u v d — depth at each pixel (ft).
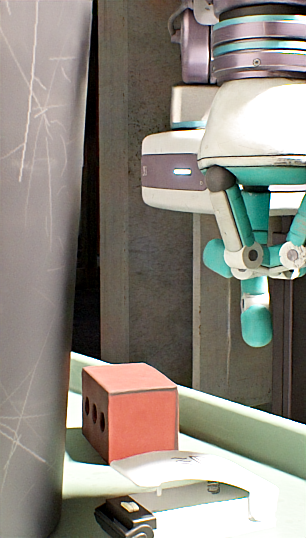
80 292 22.669
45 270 1.504
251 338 1.653
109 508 1.623
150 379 2.092
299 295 3.550
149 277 11.156
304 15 1.496
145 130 10.923
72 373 2.668
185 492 1.669
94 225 23.339
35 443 1.541
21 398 1.500
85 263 23.396
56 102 1.474
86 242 23.289
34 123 1.439
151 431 2.025
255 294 1.681
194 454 1.680
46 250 1.500
